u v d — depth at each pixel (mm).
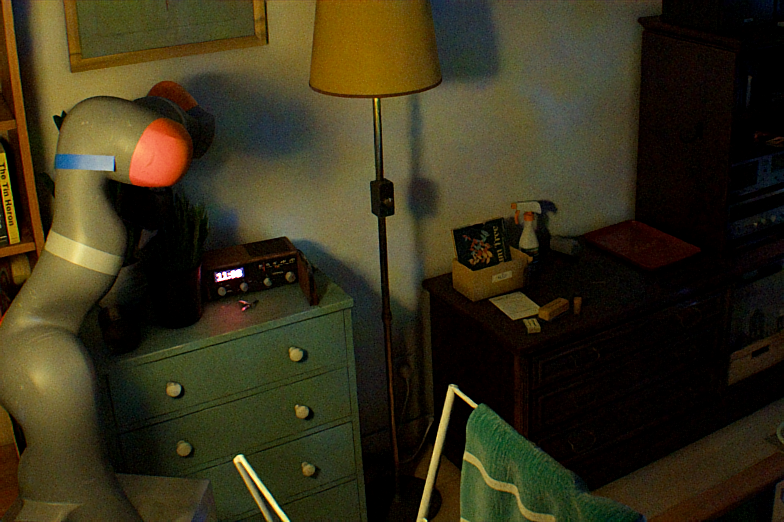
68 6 2089
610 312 2683
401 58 2212
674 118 3097
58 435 1433
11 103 1871
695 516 1836
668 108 3112
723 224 2996
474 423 1228
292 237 2610
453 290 2818
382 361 2893
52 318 1512
